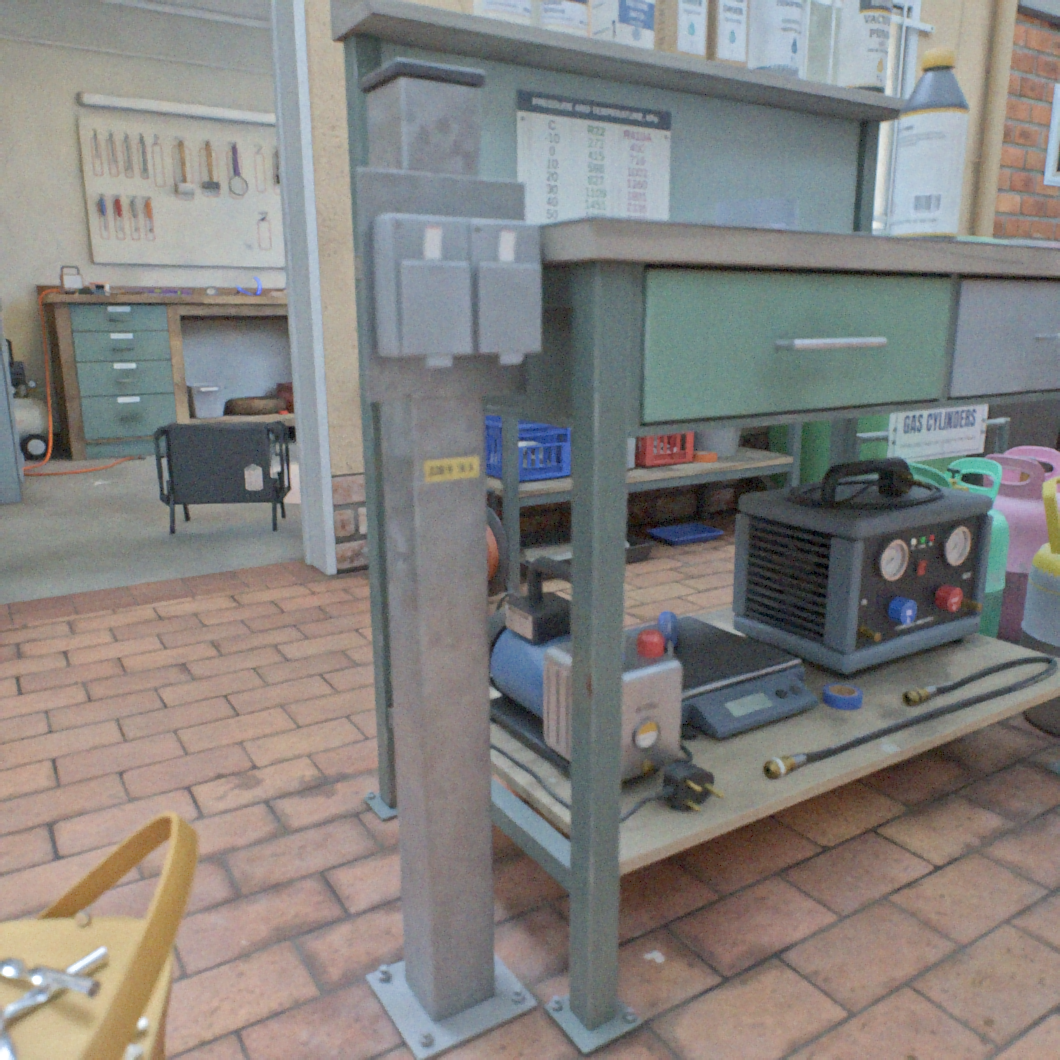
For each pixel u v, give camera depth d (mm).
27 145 5164
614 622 901
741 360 925
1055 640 1667
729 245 868
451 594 909
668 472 2822
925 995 1058
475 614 929
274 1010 1038
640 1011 1034
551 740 1154
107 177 5378
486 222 802
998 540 1878
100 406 5074
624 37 1334
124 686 1951
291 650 2160
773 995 1057
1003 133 4157
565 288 863
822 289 969
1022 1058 965
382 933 1166
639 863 993
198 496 3352
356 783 1541
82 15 5186
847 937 1155
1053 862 1311
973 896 1236
